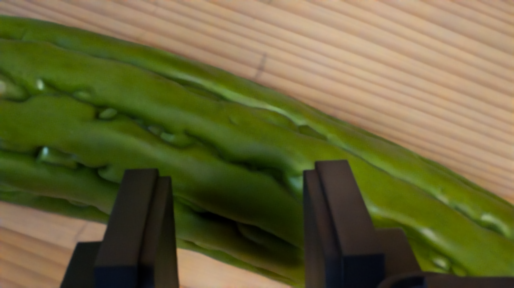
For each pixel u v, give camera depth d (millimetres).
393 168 175
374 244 113
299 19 192
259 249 167
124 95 156
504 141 205
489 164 206
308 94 197
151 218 128
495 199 190
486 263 176
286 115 171
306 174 143
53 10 185
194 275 205
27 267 200
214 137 160
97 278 110
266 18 191
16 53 154
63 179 157
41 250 199
